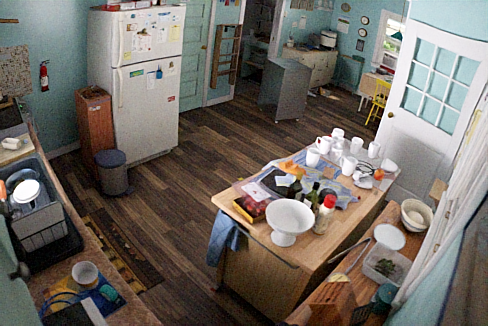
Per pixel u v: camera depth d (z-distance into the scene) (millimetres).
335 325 879
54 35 2447
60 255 1057
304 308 1060
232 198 1602
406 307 800
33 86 2546
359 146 2107
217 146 3760
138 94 2752
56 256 1046
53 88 2762
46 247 1070
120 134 2817
